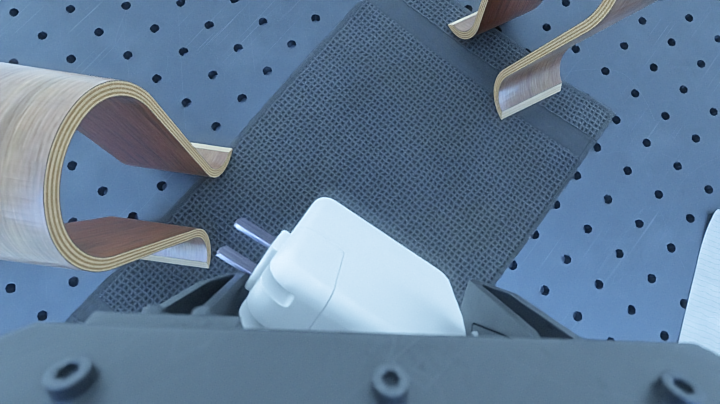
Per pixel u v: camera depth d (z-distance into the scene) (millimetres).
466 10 470
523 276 427
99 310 397
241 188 423
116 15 449
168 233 323
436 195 433
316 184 428
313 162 432
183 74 442
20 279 400
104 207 416
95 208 415
